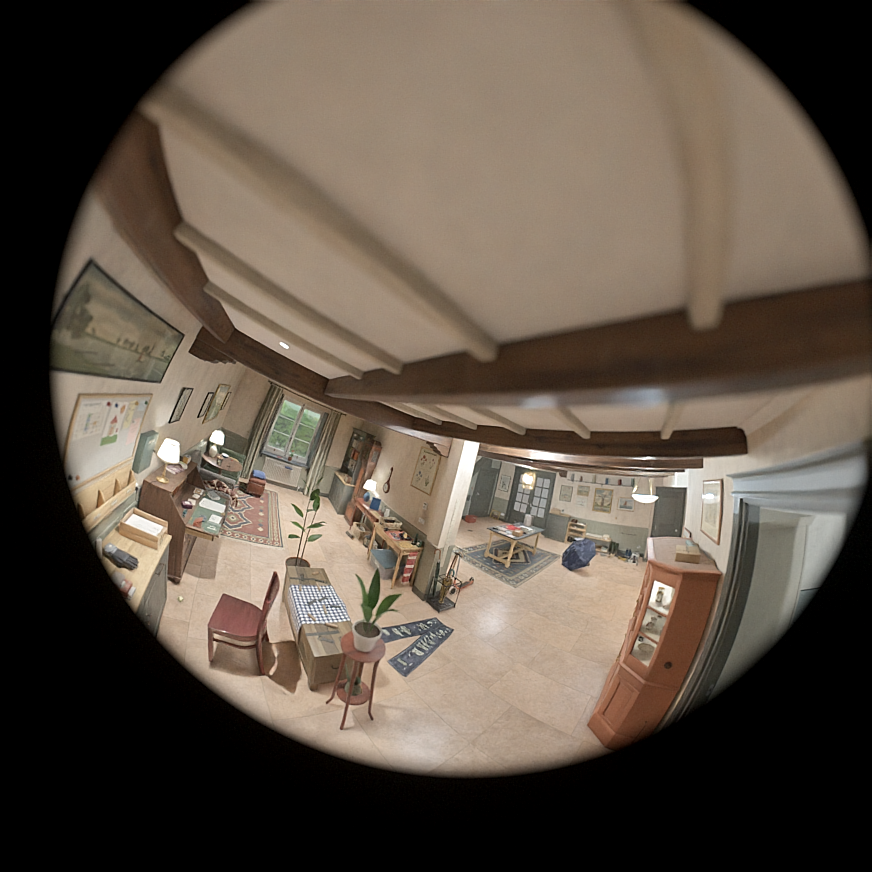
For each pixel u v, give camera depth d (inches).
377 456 189.58
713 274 8.41
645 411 35.60
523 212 11.96
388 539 110.54
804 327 5.54
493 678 36.56
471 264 17.01
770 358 7.41
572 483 276.42
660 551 45.20
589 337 19.09
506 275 17.18
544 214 11.68
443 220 13.79
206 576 31.52
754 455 23.62
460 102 6.84
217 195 11.59
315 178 11.32
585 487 261.01
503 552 182.97
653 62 2.52
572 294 16.97
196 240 16.07
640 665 18.43
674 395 13.57
